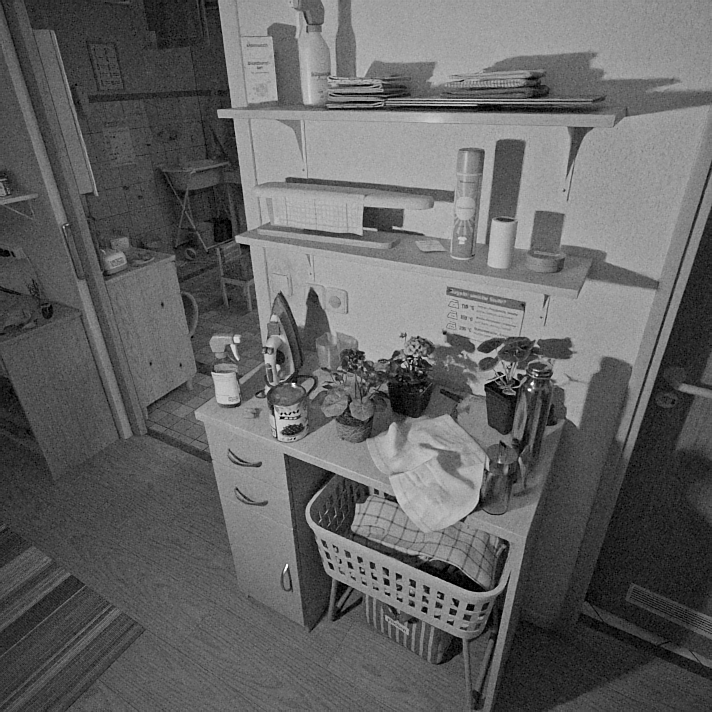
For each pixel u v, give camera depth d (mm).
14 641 1726
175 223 5651
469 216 1088
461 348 1412
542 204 1139
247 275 4047
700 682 1569
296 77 1300
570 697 1539
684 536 1487
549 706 1519
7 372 2122
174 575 1947
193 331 3614
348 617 1781
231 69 1372
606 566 1691
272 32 1279
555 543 1552
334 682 1592
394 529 1520
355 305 1532
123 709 1537
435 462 1133
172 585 1909
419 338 1289
